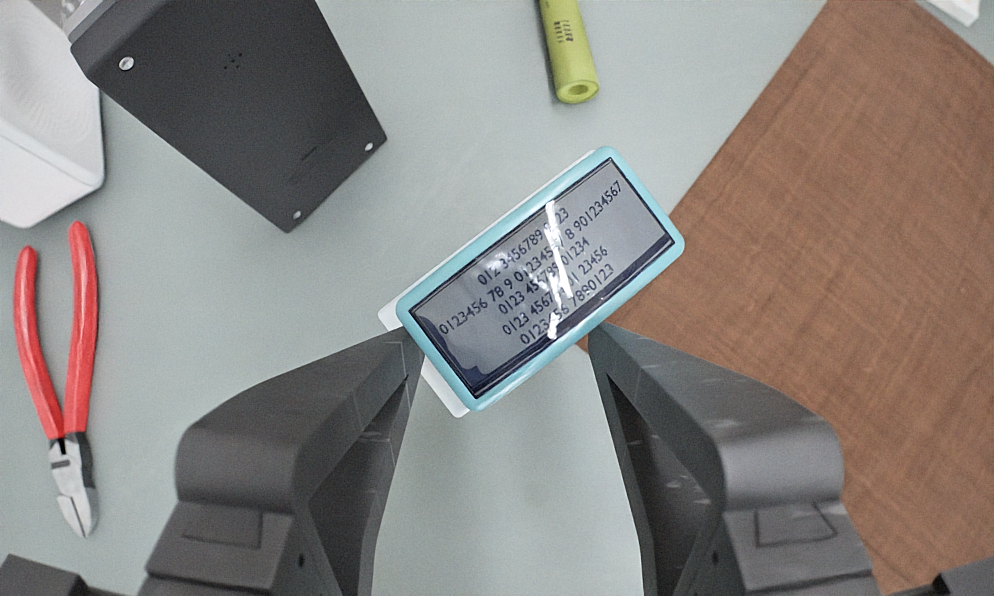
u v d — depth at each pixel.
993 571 0.053
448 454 0.213
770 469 0.068
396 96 0.254
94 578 0.207
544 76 0.251
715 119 0.240
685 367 0.101
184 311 0.236
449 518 0.207
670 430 0.088
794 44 0.247
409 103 0.253
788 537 0.064
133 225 0.250
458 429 0.215
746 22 0.252
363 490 0.106
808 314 0.213
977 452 0.190
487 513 0.206
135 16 0.115
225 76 0.150
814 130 0.234
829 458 0.068
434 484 0.210
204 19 0.129
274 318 0.232
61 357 0.236
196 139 0.158
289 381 0.095
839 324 0.210
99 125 0.258
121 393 0.229
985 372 0.198
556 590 0.197
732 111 0.240
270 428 0.076
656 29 0.254
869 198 0.224
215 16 0.131
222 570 0.061
